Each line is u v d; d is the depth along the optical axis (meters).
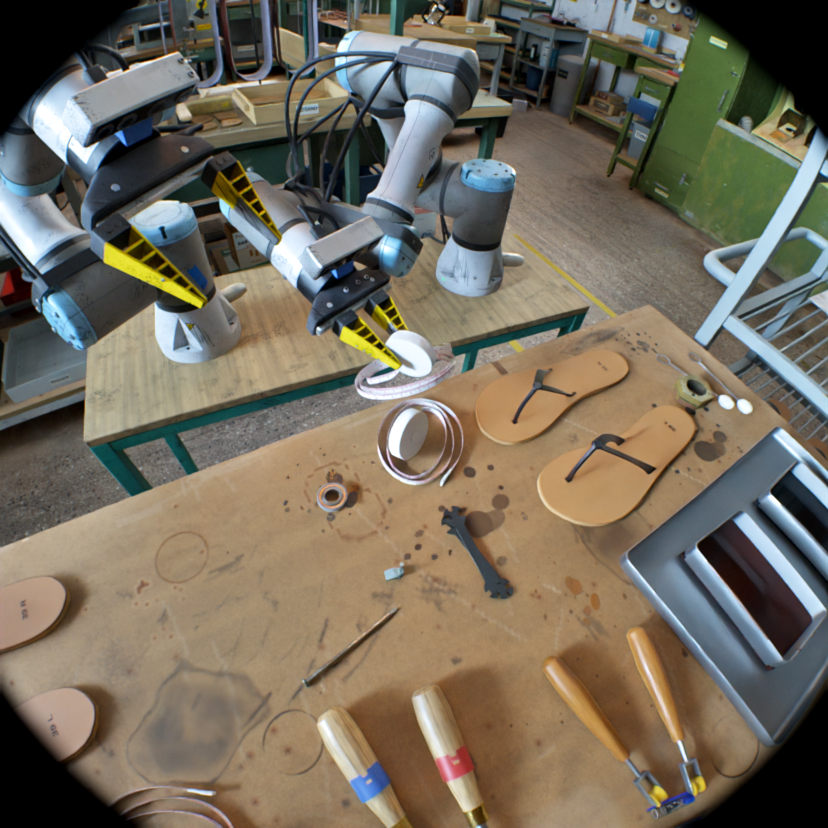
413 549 0.419
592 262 2.491
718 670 0.343
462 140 3.628
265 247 0.455
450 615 0.383
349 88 0.519
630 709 0.340
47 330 1.538
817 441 0.813
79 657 0.329
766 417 0.568
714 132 2.411
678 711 0.338
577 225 2.774
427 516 0.442
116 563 0.385
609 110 3.995
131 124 0.242
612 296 2.286
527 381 0.562
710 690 0.349
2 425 1.311
